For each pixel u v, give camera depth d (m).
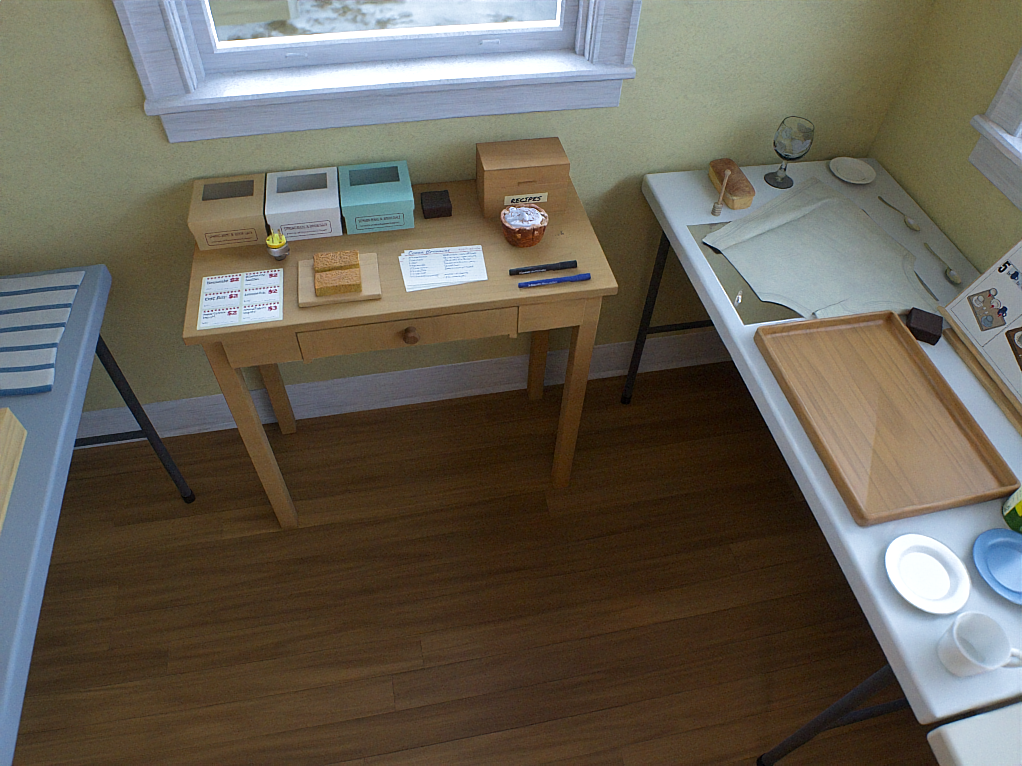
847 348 1.274
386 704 1.555
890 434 1.150
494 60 1.404
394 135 1.457
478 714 1.549
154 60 1.228
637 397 2.147
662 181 1.602
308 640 1.640
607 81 1.444
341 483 1.917
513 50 1.431
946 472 1.105
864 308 1.333
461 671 1.608
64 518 1.813
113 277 1.575
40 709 1.507
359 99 1.367
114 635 1.624
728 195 1.526
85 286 1.320
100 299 1.321
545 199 1.468
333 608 1.692
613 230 1.775
